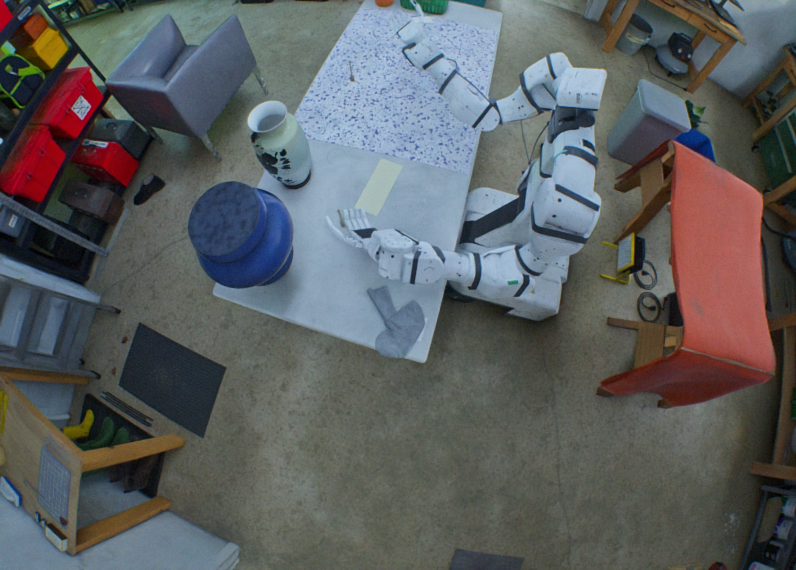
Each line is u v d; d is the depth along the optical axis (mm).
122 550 941
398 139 1220
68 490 786
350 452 1583
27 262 1352
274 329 1767
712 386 1167
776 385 1527
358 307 1046
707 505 1348
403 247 822
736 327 1028
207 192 743
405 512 1487
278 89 2263
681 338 1007
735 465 1402
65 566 637
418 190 1157
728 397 1551
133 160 1946
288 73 2312
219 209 731
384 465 1562
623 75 2322
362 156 1202
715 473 1409
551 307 1401
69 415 1581
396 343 1010
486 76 1318
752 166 2085
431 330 1023
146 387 1667
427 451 1578
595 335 1720
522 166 2030
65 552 703
